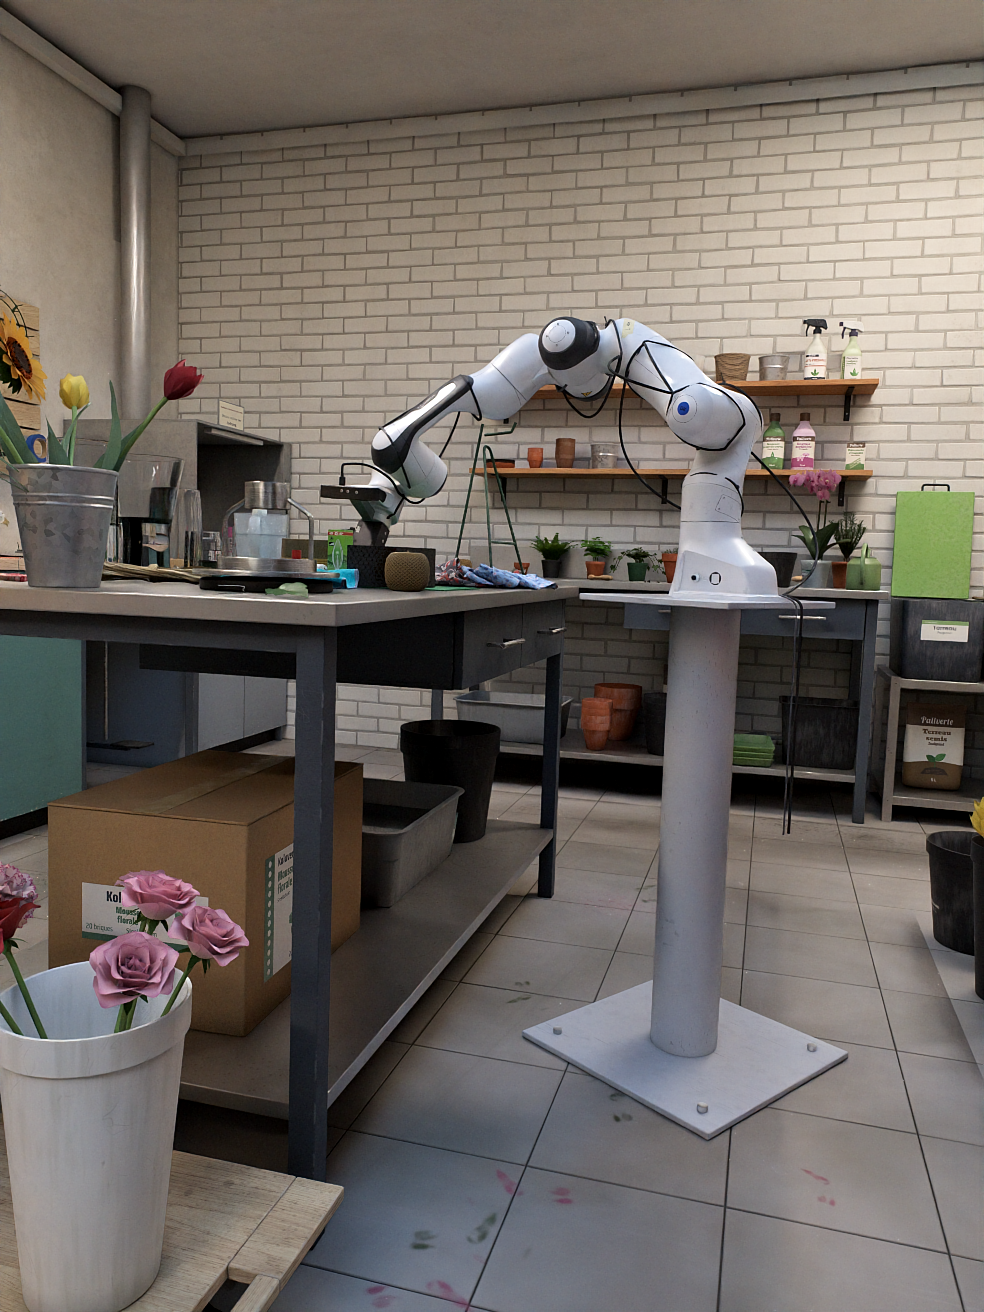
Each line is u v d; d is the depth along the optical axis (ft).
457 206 15.101
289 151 15.772
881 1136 5.452
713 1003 6.187
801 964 7.794
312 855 4.248
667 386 5.780
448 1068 6.011
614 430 14.704
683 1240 4.554
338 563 6.402
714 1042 6.238
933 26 12.288
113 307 14.930
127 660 14.043
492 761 8.566
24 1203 3.233
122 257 14.788
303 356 15.982
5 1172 4.055
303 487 16.156
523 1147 5.227
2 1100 3.247
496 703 13.676
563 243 14.698
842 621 12.125
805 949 8.107
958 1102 5.837
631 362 6.160
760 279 13.985
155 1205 3.391
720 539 5.875
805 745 12.680
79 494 4.552
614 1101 5.705
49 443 4.838
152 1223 3.391
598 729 13.230
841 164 13.591
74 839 5.106
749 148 13.888
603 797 13.197
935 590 13.408
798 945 8.189
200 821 4.925
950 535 13.377
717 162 14.022
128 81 14.394
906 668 12.292
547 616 8.291
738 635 6.037
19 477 4.515
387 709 16.054
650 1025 6.571
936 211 13.308
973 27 12.289
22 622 4.585
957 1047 6.515
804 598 12.226
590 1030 6.471
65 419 14.005
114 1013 3.701
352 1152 5.137
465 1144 5.237
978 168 13.135
